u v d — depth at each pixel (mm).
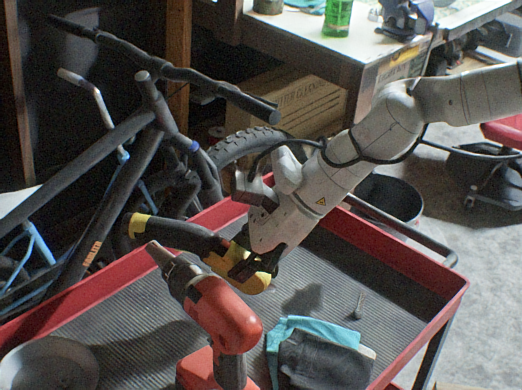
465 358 2198
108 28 2278
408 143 856
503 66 825
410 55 2179
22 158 2134
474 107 828
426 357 1278
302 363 998
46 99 2211
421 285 1210
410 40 2049
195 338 1060
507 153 2867
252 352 1047
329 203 931
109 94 2425
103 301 1106
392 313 1145
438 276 1184
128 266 1128
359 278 1211
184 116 2482
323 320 1118
